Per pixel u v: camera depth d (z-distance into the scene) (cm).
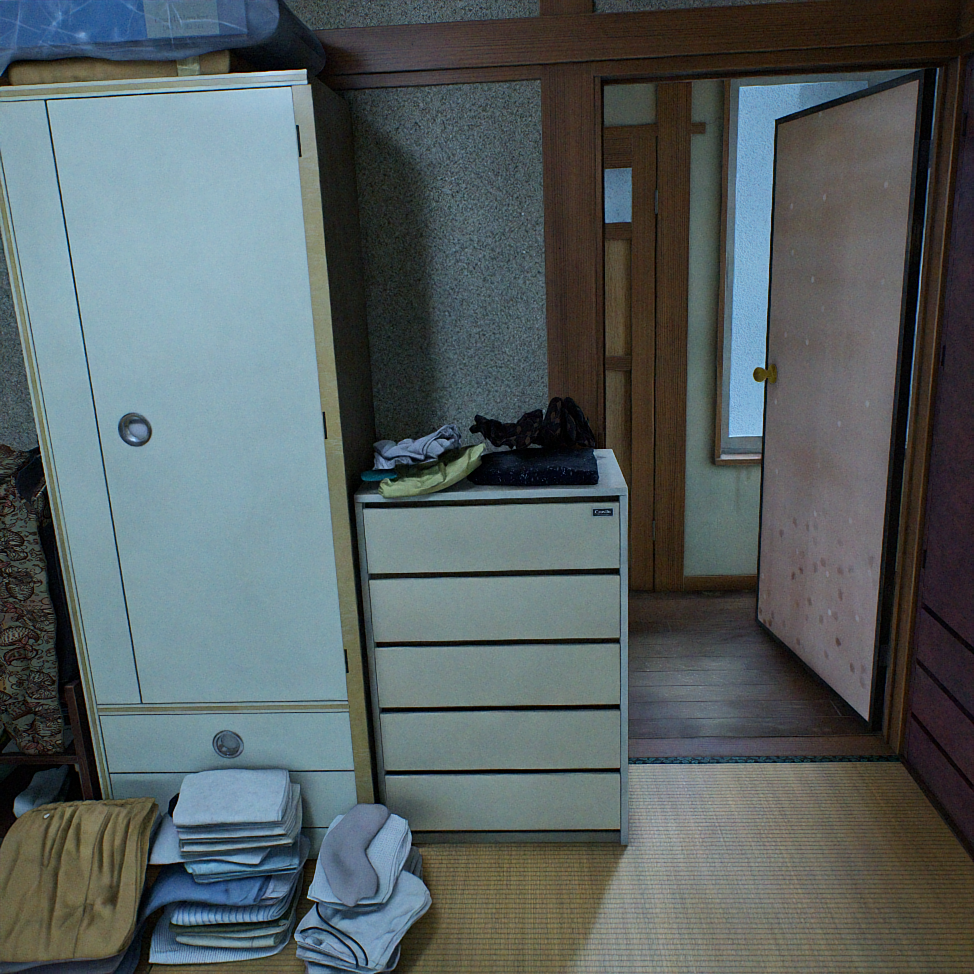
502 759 200.7
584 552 186.8
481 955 175.2
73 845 176.9
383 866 181.4
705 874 195.0
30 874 174.3
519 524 185.8
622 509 183.8
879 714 244.9
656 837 207.9
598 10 194.2
